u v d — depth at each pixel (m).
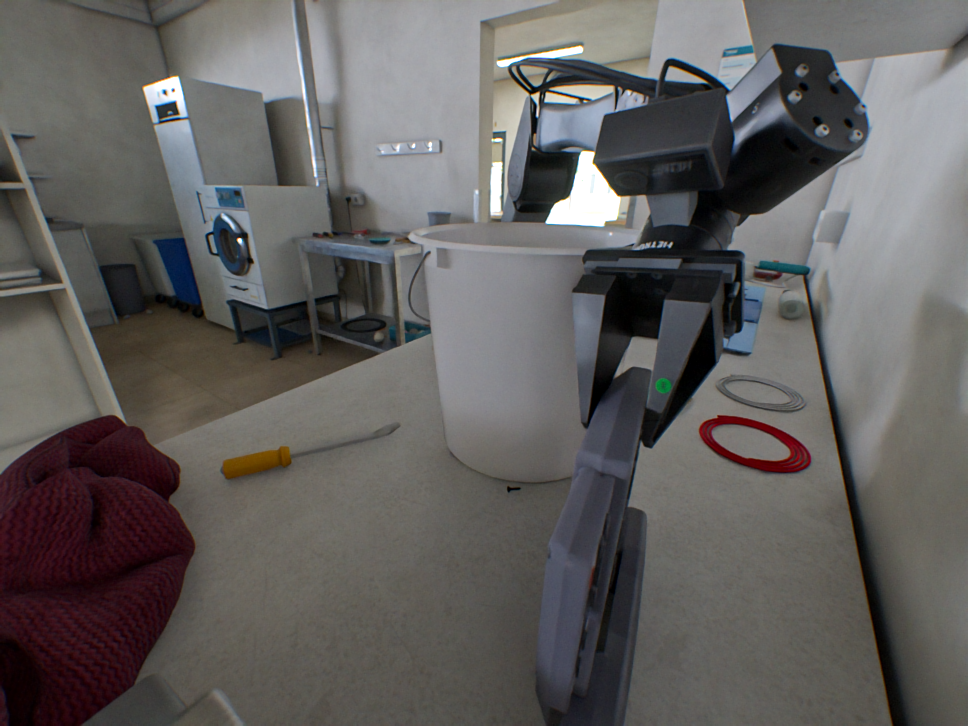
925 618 0.277
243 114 3.171
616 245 0.511
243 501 0.431
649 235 0.286
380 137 2.879
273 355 3.148
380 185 3.026
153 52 4.061
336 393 0.658
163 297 4.496
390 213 3.060
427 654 0.291
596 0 1.964
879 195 0.774
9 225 1.670
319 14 2.835
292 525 0.401
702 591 0.339
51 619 0.257
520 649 0.295
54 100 3.606
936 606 0.270
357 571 0.354
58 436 0.424
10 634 0.249
